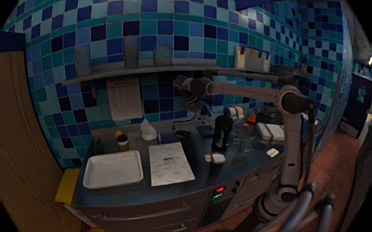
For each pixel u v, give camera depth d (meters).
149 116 0.940
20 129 0.403
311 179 1.209
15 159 0.310
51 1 0.335
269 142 0.794
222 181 0.543
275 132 0.844
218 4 0.729
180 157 0.683
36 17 0.329
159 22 0.694
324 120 1.023
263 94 0.329
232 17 0.801
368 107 1.171
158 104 0.925
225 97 1.079
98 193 0.439
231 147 0.773
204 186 0.524
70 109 0.717
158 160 0.656
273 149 0.720
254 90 0.344
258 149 0.737
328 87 0.914
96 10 0.523
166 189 0.509
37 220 0.290
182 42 0.795
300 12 0.931
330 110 0.924
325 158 1.489
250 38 0.919
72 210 0.597
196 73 0.917
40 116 0.626
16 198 0.212
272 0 0.454
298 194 0.129
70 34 0.524
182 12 0.702
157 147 0.774
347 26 0.543
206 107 0.629
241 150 0.741
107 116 0.837
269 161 0.632
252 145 0.779
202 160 0.679
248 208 1.106
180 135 0.870
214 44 0.862
